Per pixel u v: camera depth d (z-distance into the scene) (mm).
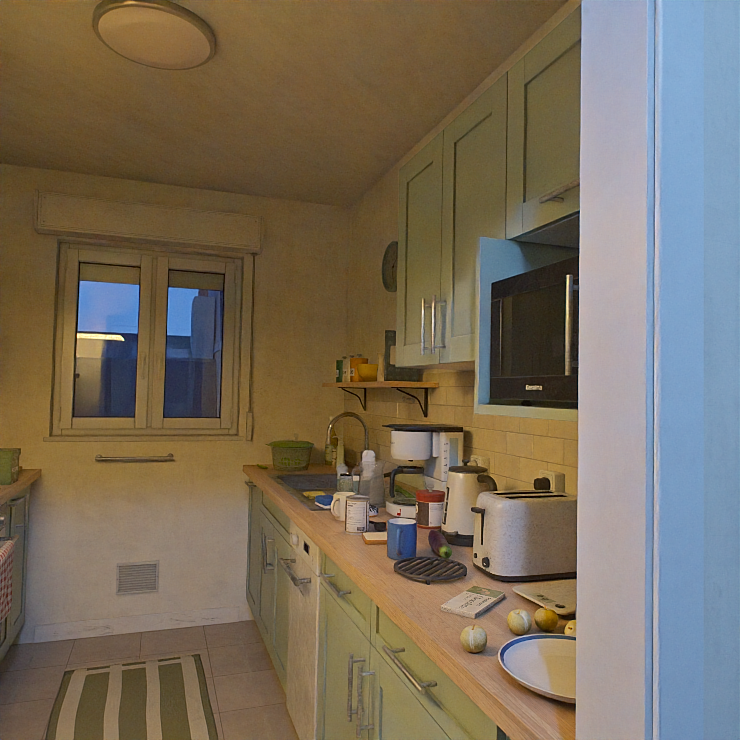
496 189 1488
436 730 1147
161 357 3463
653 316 598
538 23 1890
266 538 2733
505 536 1426
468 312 1620
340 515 2057
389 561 1581
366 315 3438
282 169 3185
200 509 3468
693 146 607
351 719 1521
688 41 609
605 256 653
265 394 3611
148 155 3033
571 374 1038
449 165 1740
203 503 3475
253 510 3421
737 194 642
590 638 655
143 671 2863
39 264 3230
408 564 1507
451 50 2049
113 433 3396
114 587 3306
